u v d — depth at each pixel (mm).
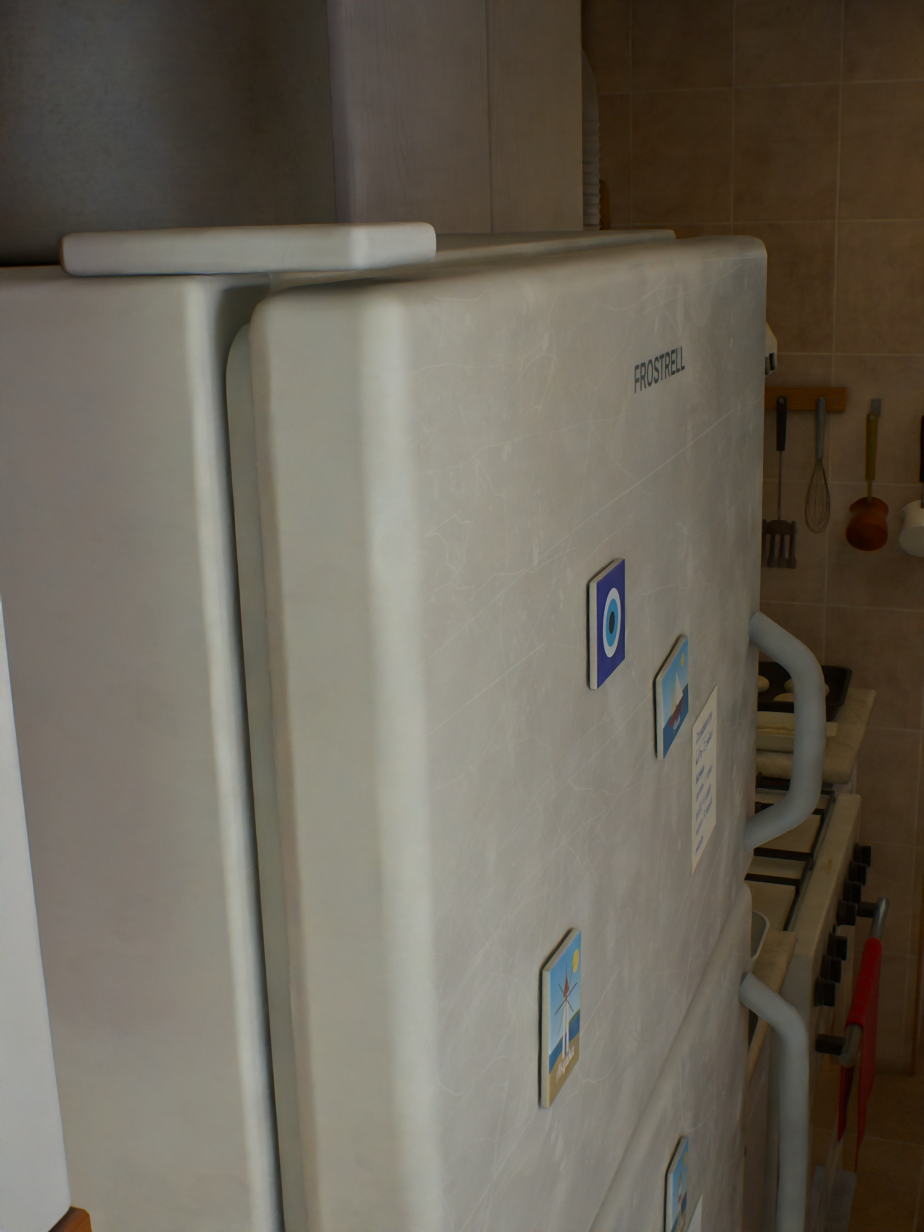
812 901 2142
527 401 579
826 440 2957
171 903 540
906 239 2811
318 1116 542
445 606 509
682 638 864
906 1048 3221
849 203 2830
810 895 2160
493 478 547
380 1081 528
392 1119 531
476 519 533
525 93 1589
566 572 644
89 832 545
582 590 669
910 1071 3232
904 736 3052
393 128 1272
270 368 473
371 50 1220
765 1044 1979
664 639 835
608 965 762
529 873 622
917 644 2996
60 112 622
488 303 533
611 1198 827
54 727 538
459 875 540
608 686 724
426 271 572
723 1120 1147
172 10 637
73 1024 571
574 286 632
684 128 2899
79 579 518
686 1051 985
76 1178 592
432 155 1358
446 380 497
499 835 581
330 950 521
